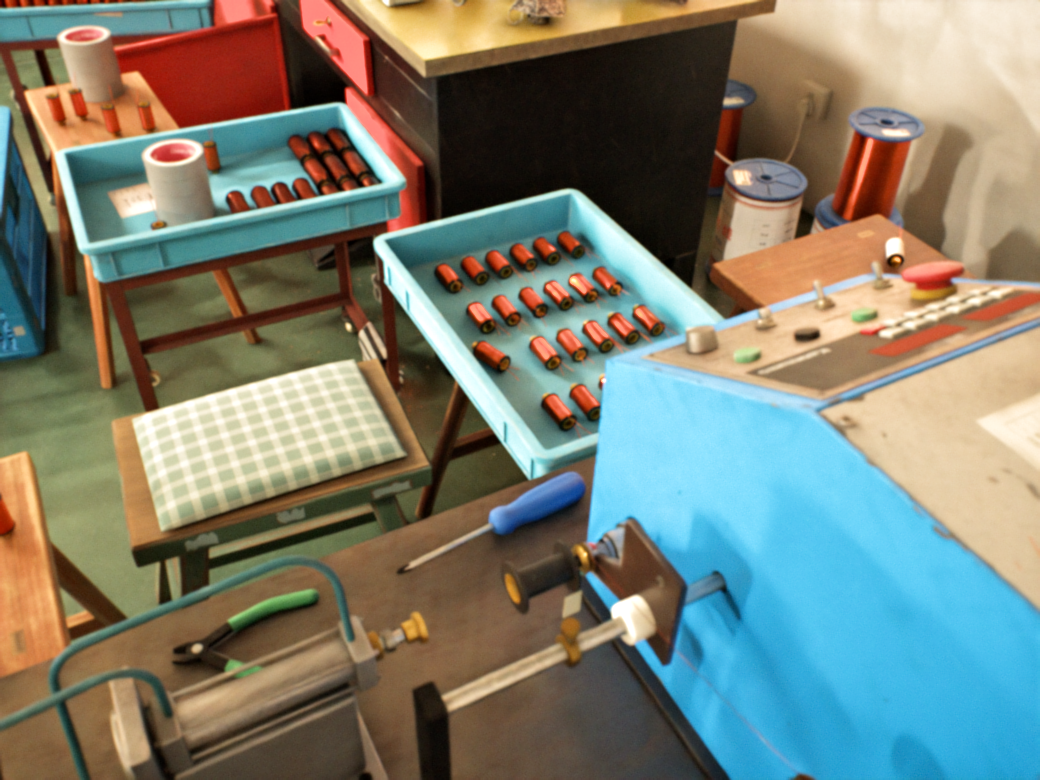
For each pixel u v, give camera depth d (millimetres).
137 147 1819
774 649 595
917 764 502
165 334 2079
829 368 552
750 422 546
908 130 2041
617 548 704
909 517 452
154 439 1306
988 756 453
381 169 1795
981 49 2124
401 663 779
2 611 1046
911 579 464
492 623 810
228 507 1228
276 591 830
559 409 1261
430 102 1768
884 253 1642
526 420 1281
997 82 2113
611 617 811
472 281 1528
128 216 1730
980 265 2293
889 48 2344
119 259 1569
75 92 1913
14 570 1089
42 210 2677
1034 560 425
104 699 749
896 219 2173
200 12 2406
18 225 2201
